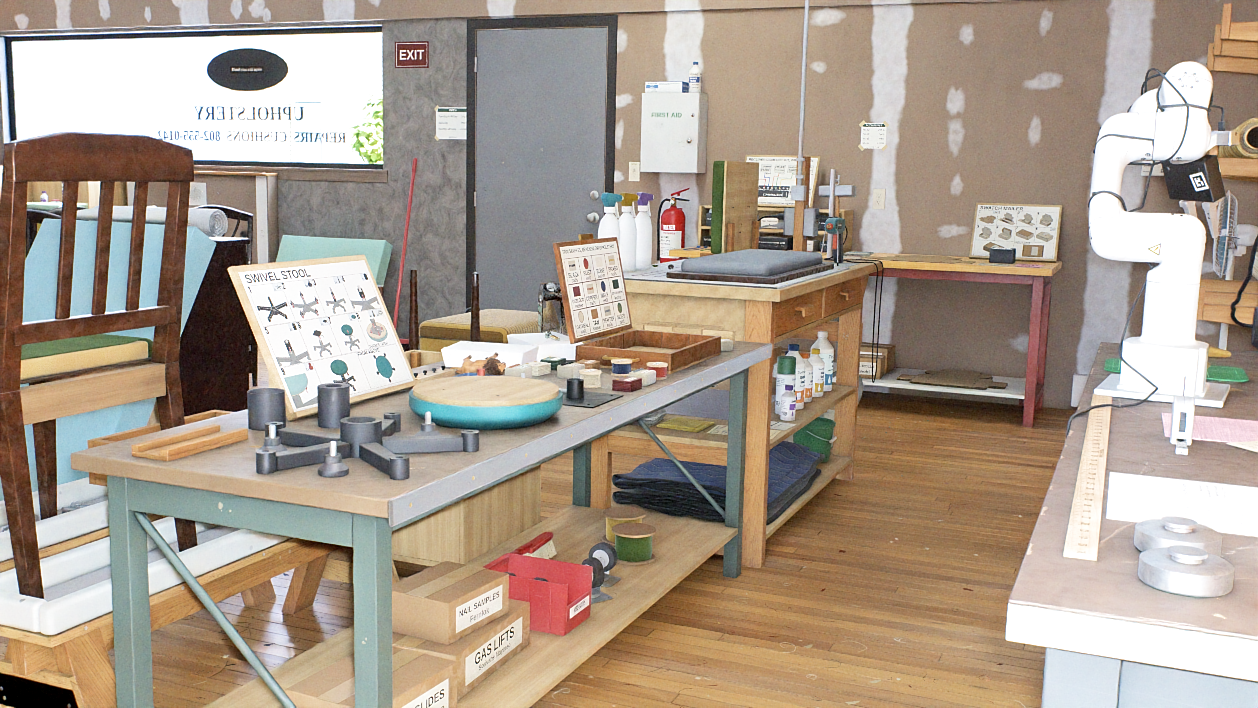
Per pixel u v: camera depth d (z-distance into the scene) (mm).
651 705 2825
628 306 3504
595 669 3021
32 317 4356
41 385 2407
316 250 8258
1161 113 2048
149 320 2617
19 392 2349
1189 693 1016
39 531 2760
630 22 7307
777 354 6735
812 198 6854
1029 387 6083
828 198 6979
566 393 2699
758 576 3749
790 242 6888
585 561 3055
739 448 3664
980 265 6059
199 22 8516
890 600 3565
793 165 6961
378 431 2125
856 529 4274
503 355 3055
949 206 6722
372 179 8157
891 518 4422
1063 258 6526
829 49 6867
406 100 7982
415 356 3998
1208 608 996
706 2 7078
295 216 8449
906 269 6244
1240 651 942
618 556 3353
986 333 6734
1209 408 1887
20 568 2362
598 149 7496
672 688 2921
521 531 3820
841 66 6853
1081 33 6348
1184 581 1019
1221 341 5885
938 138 6698
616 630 2866
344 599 3465
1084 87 6376
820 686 2952
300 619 3305
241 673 2948
